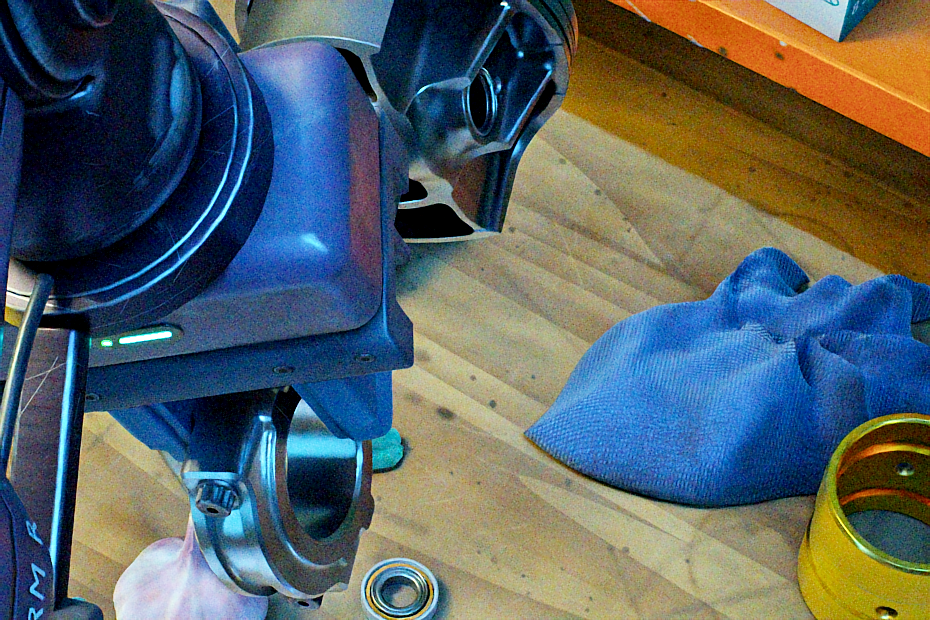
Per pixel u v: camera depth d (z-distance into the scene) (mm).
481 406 996
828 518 897
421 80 583
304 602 561
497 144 600
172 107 428
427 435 986
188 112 432
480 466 978
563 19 599
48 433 436
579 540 958
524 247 1050
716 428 943
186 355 480
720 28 933
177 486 964
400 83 580
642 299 1035
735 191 1076
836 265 1052
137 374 485
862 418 954
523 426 991
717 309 983
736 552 958
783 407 944
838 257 1055
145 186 425
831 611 925
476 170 619
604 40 1122
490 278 1038
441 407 994
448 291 1032
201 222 438
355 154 462
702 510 970
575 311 1029
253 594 547
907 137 915
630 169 1081
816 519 914
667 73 1113
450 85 581
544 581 945
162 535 950
